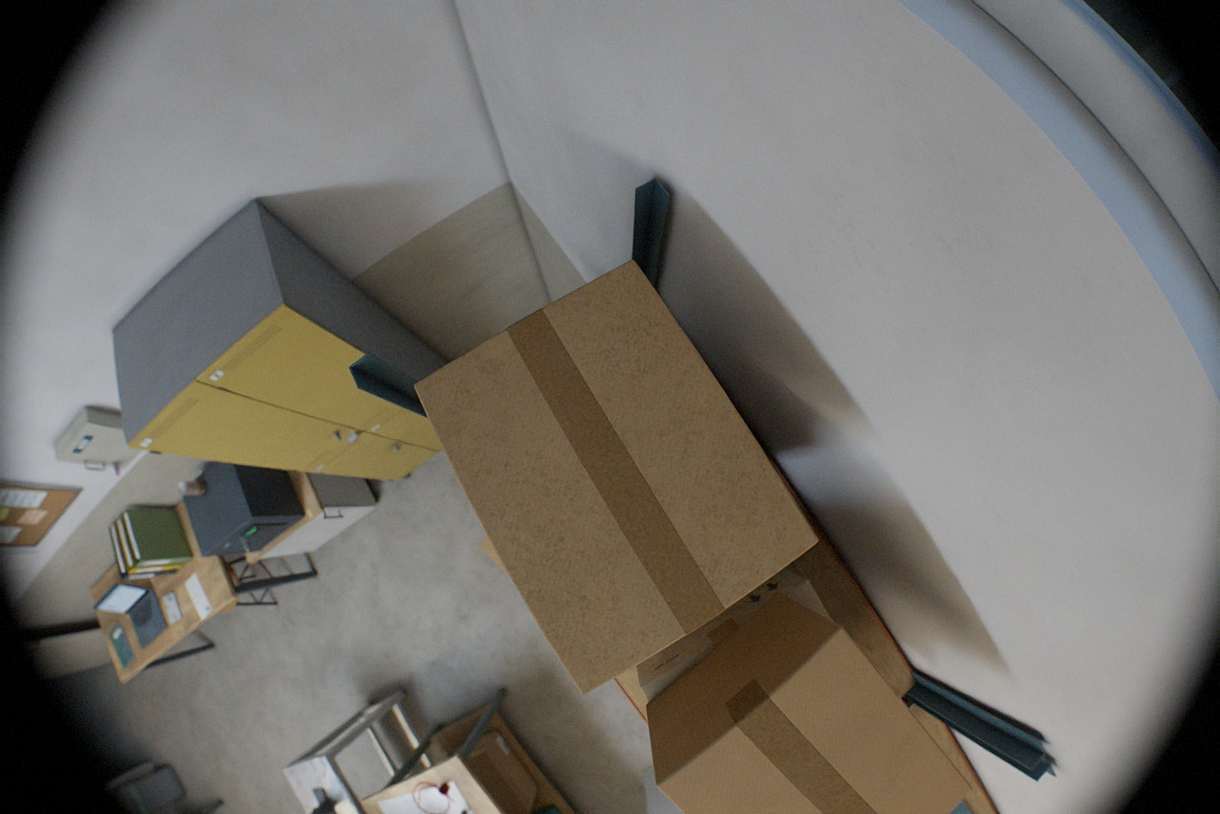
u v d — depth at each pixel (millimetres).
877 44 210
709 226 545
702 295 692
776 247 448
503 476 399
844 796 336
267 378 963
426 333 2022
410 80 933
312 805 1256
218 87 620
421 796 1315
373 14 723
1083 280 179
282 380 1012
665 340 432
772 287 502
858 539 668
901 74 211
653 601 373
